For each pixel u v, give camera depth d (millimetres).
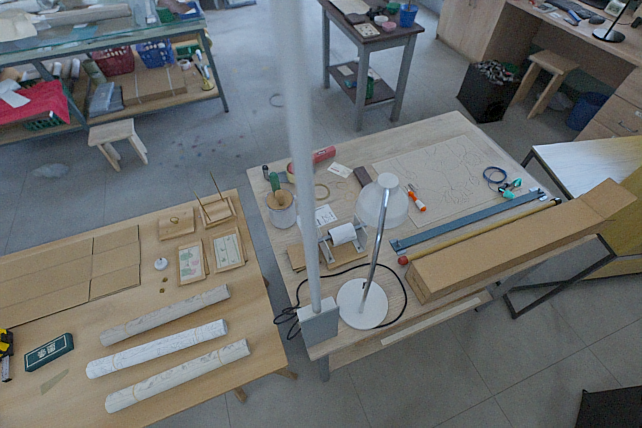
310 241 399
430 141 1278
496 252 845
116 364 789
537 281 1752
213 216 1104
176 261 999
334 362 1318
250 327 878
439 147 1254
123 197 2200
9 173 2372
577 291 1712
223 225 1096
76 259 1016
